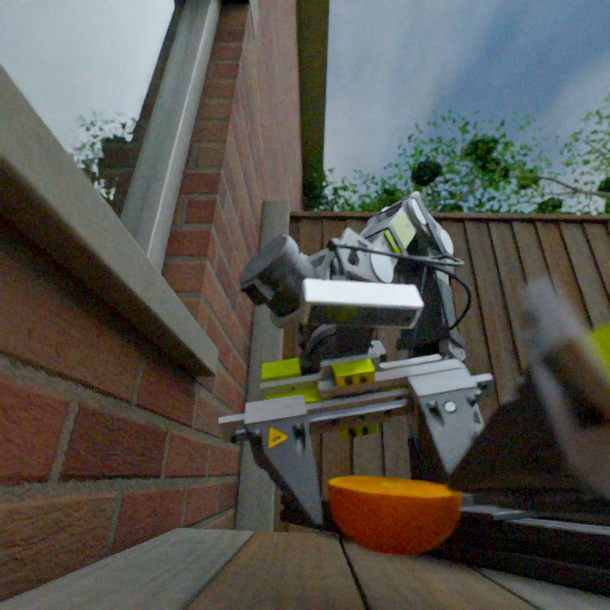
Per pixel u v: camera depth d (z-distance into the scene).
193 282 0.652
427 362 0.279
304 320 0.270
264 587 0.254
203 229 0.701
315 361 0.304
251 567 0.305
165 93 0.782
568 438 0.112
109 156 0.790
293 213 1.362
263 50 1.309
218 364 0.765
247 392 1.069
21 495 0.247
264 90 1.351
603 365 0.097
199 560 0.322
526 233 1.322
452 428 0.230
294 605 0.221
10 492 0.238
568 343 0.081
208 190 0.741
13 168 0.197
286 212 1.340
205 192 0.739
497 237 1.314
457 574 0.300
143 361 0.426
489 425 0.149
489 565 0.319
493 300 1.213
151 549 0.358
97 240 0.274
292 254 0.314
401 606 0.225
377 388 0.266
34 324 0.257
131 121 0.836
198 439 0.635
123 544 0.383
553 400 0.121
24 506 0.250
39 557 0.264
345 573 0.295
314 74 3.893
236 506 0.946
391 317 0.274
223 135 0.808
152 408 0.451
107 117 1.288
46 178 0.220
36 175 0.212
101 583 0.250
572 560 0.279
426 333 0.505
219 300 0.766
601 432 0.107
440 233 0.573
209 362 0.577
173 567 0.297
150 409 0.446
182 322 0.457
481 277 1.247
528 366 0.134
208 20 0.910
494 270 1.265
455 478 0.164
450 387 0.249
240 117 0.940
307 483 0.214
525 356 1.127
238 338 0.964
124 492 0.384
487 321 1.178
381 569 0.310
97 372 0.334
